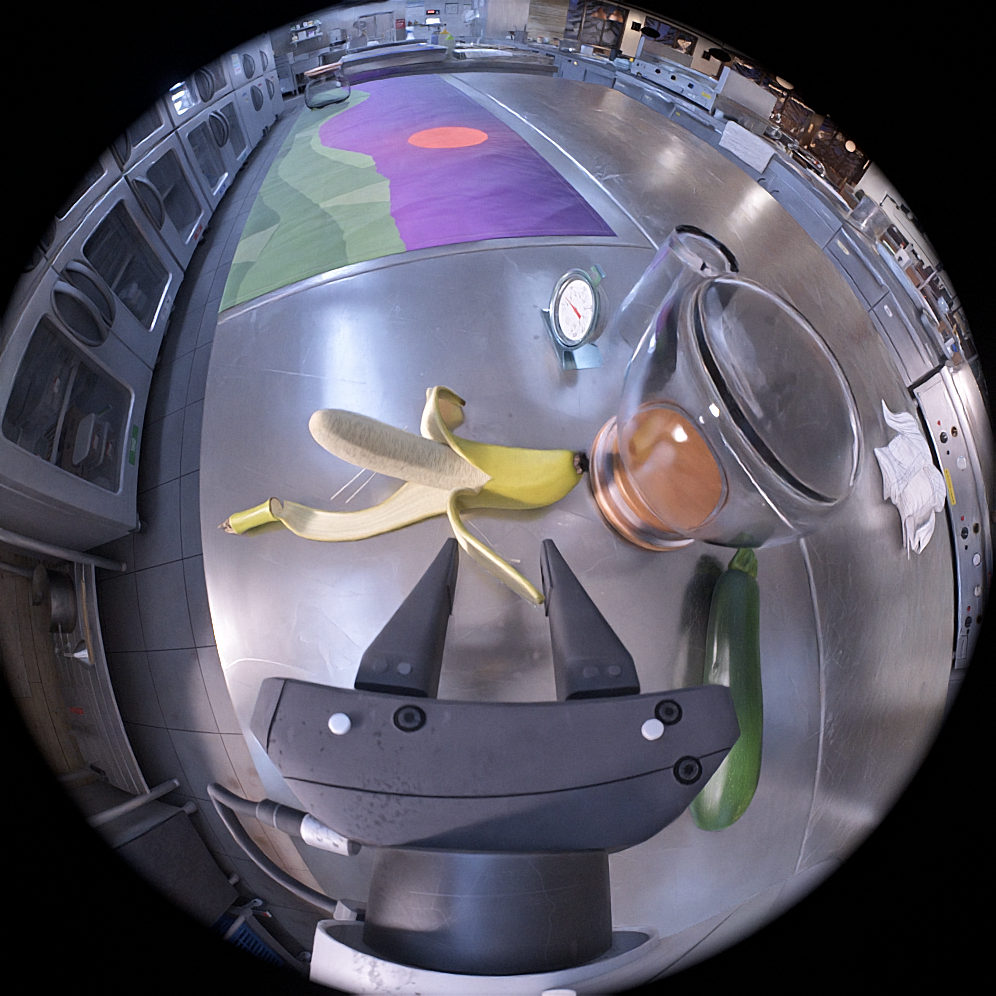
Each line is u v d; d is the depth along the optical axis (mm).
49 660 561
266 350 249
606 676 96
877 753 162
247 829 701
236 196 1539
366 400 239
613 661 100
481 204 306
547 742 73
